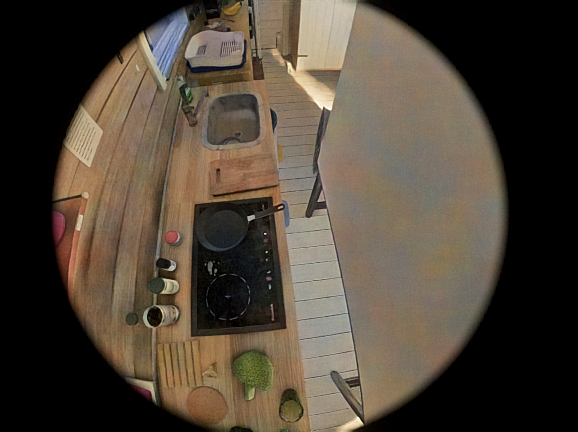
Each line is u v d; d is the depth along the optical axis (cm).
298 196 184.3
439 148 29.3
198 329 74.6
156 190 90.4
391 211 45.5
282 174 193.7
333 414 118.2
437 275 32.2
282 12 222.7
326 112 149.9
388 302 49.4
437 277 32.2
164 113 102.7
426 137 31.8
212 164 102.9
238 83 132.3
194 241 87.7
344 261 81.7
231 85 131.5
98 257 52.7
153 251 83.0
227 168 101.8
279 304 77.8
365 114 51.9
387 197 46.6
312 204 149.5
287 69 261.8
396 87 37.2
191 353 70.1
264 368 62.4
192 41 118.4
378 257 53.5
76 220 30.8
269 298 79.4
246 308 78.0
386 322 50.7
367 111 50.6
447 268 29.8
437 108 28.1
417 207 36.5
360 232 63.8
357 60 50.7
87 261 48.7
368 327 62.3
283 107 230.3
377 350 56.1
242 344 73.1
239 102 131.5
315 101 234.7
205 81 133.2
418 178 35.3
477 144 22.2
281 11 221.4
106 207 58.3
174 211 94.7
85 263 47.3
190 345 71.2
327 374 129.7
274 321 76.1
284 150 205.1
